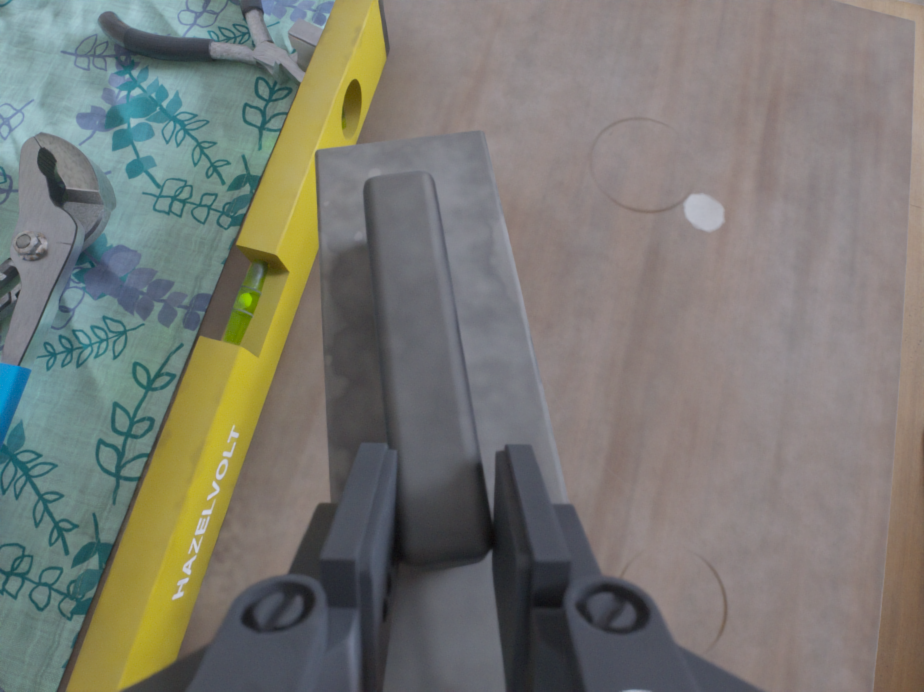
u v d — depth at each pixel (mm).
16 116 337
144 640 223
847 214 320
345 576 73
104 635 216
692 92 342
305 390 293
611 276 310
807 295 307
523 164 328
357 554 74
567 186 325
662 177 326
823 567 269
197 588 263
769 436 286
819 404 291
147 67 346
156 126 335
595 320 303
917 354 1070
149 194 322
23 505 276
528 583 75
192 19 356
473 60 348
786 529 274
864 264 312
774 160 329
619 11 359
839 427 287
